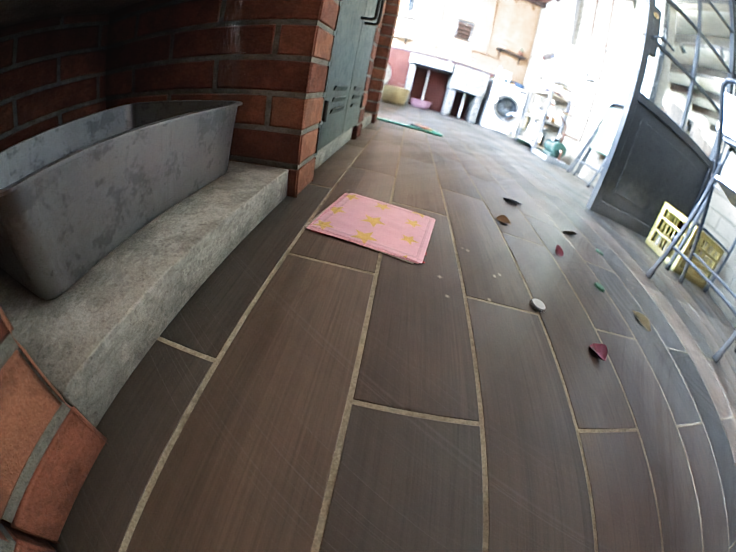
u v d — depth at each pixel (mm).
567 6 2286
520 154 2247
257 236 452
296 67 434
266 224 485
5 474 55
